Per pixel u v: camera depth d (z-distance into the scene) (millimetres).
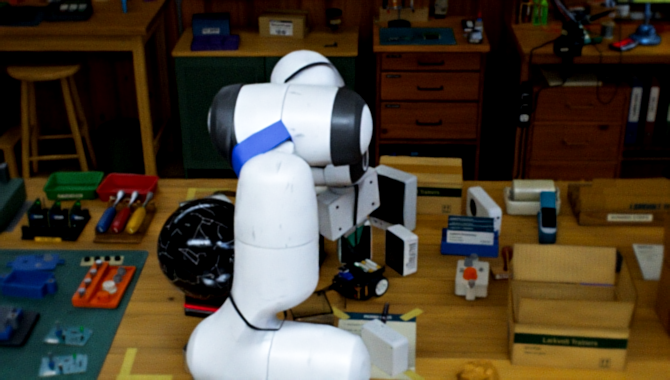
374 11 4566
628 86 3915
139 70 4183
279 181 1188
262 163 1202
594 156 4047
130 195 2346
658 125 4182
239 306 1259
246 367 1280
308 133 1234
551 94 3934
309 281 1248
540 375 1724
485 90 4639
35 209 2234
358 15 4575
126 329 1872
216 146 1273
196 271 1787
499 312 1908
